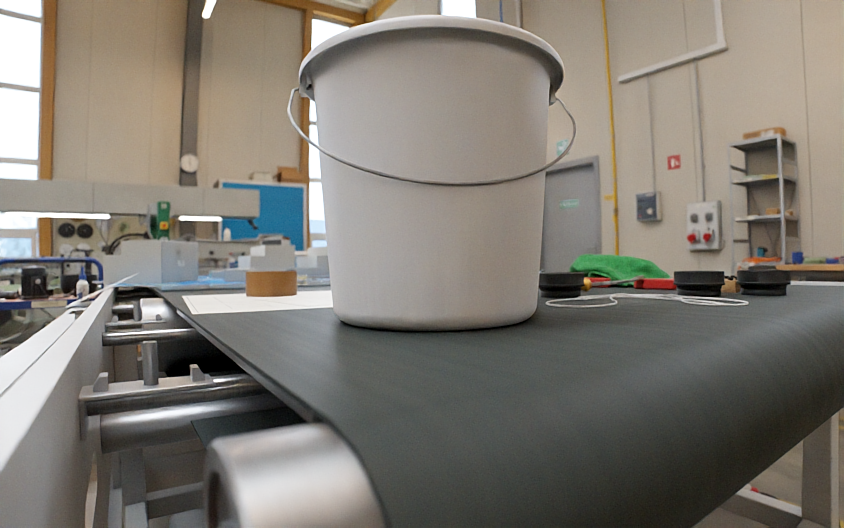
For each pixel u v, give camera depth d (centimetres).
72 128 711.2
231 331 44.5
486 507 17.0
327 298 86.8
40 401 20.3
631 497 21.0
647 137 485.3
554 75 52.8
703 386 28.4
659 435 23.8
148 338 72.1
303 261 259.1
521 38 41.3
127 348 119.9
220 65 846.7
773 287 72.1
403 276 42.7
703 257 437.8
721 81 416.7
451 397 22.3
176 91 803.3
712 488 25.7
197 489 129.3
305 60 46.1
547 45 43.9
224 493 18.5
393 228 42.5
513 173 44.0
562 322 48.4
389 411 20.3
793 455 197.1
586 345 34.8
